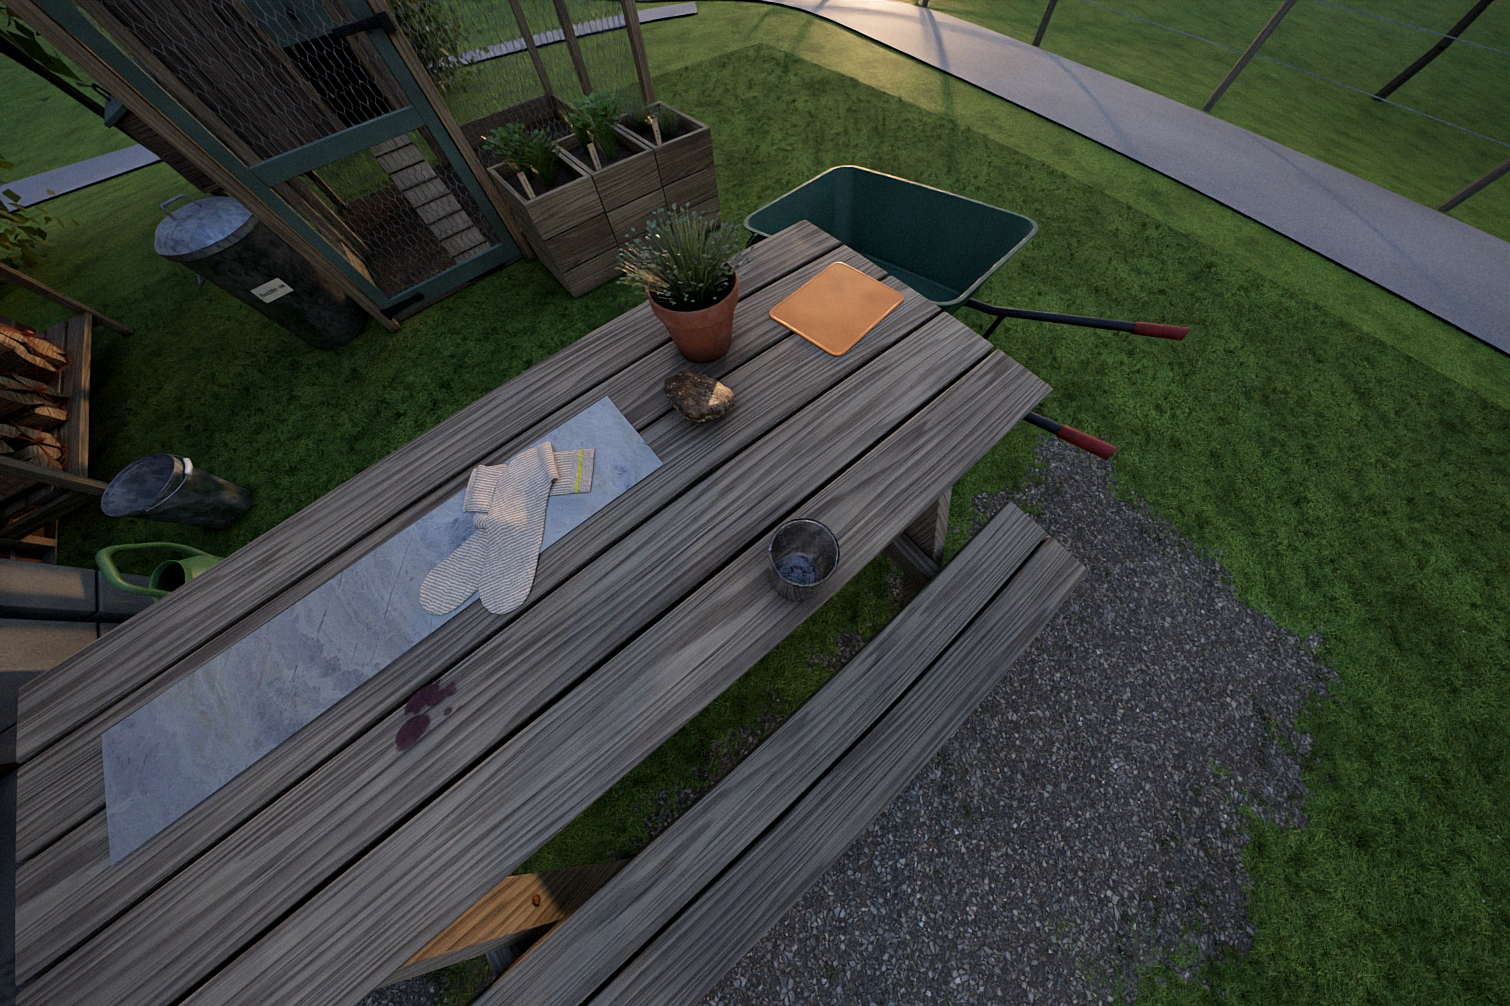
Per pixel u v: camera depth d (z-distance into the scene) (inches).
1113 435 57.30
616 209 63.69
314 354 67.73
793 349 25.69
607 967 21.95
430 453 23.02
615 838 38.66
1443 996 31.47
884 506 21.10
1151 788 39.23
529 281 73.80
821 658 45.61
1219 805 38.33
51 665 35.38
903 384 24.41
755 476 21.93
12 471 45.04
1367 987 32.00
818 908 36.11
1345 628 45.19
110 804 15.66
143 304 76.13
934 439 22.75
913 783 40.26
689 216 73.47
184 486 47.34
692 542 20.48
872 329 26.38
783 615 18.94
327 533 21.00
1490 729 40.10
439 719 17.18
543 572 19.95
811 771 26.15
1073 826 38.16
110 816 15.47
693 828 24.89
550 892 27.21
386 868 14.89
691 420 23.52
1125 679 43.69
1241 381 61.55
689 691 17.64
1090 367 62.79
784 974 34.09
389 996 33.38
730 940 22.45
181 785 15.98
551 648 18.44
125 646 18.54
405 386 63.72
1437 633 44.59
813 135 95.28
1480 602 46.00
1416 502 52.07
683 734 42.60
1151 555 49.64
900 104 103.25
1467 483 53.22
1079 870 36.64
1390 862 35.67
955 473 21.84
